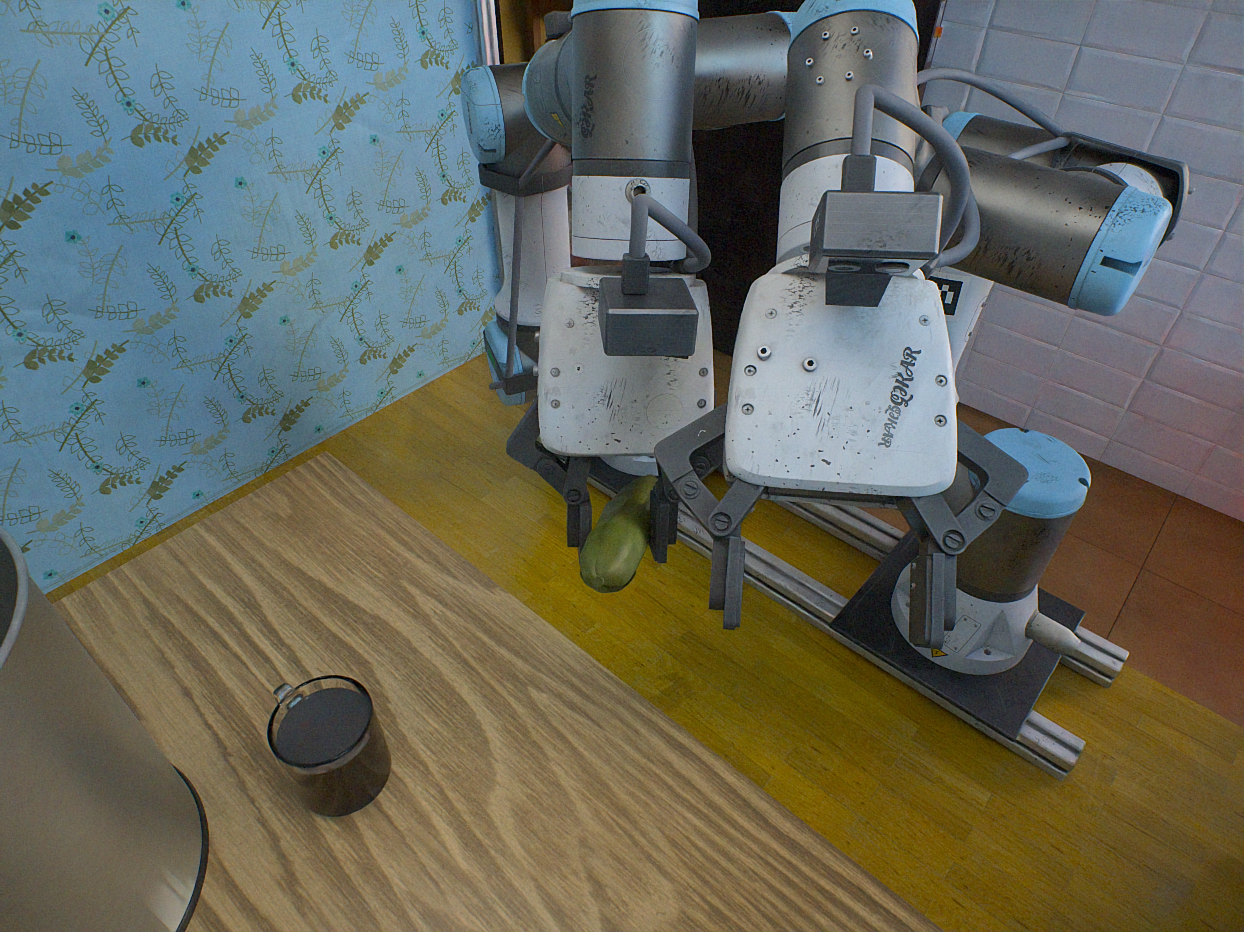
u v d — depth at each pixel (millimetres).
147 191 733
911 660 737
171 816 589
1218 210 1772
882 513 2085
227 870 628
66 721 470
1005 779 691
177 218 763
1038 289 422
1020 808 672
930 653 734
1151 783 689
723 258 2416
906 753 708
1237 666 1745
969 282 631
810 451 347
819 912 609
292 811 663
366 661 772
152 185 734
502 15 3698
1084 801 677
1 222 660
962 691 714
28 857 449
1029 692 713
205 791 675
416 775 687
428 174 957
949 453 342
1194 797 680
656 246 412
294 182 835
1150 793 683
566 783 683
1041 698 750
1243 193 1729
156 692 745
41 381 737
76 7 634
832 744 714
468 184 1010
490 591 837
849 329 353
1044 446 650
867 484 344
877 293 338
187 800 634
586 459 463
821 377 351
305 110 810
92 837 494
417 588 839
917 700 747
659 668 771
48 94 645
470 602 826
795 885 623
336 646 784
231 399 894
